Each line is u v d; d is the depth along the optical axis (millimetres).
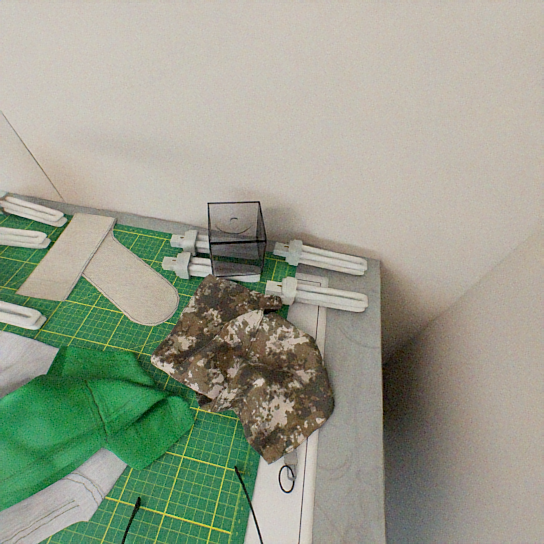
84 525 289
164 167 444
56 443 312
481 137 317
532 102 284
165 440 327
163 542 283
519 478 351
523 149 319
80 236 500
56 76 366
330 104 323
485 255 448
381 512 303
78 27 316
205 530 289
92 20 308
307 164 389
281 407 337
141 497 302
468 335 492
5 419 302
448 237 435
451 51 266
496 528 370
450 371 523
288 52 292
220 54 307
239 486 309
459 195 377
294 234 502
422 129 323
